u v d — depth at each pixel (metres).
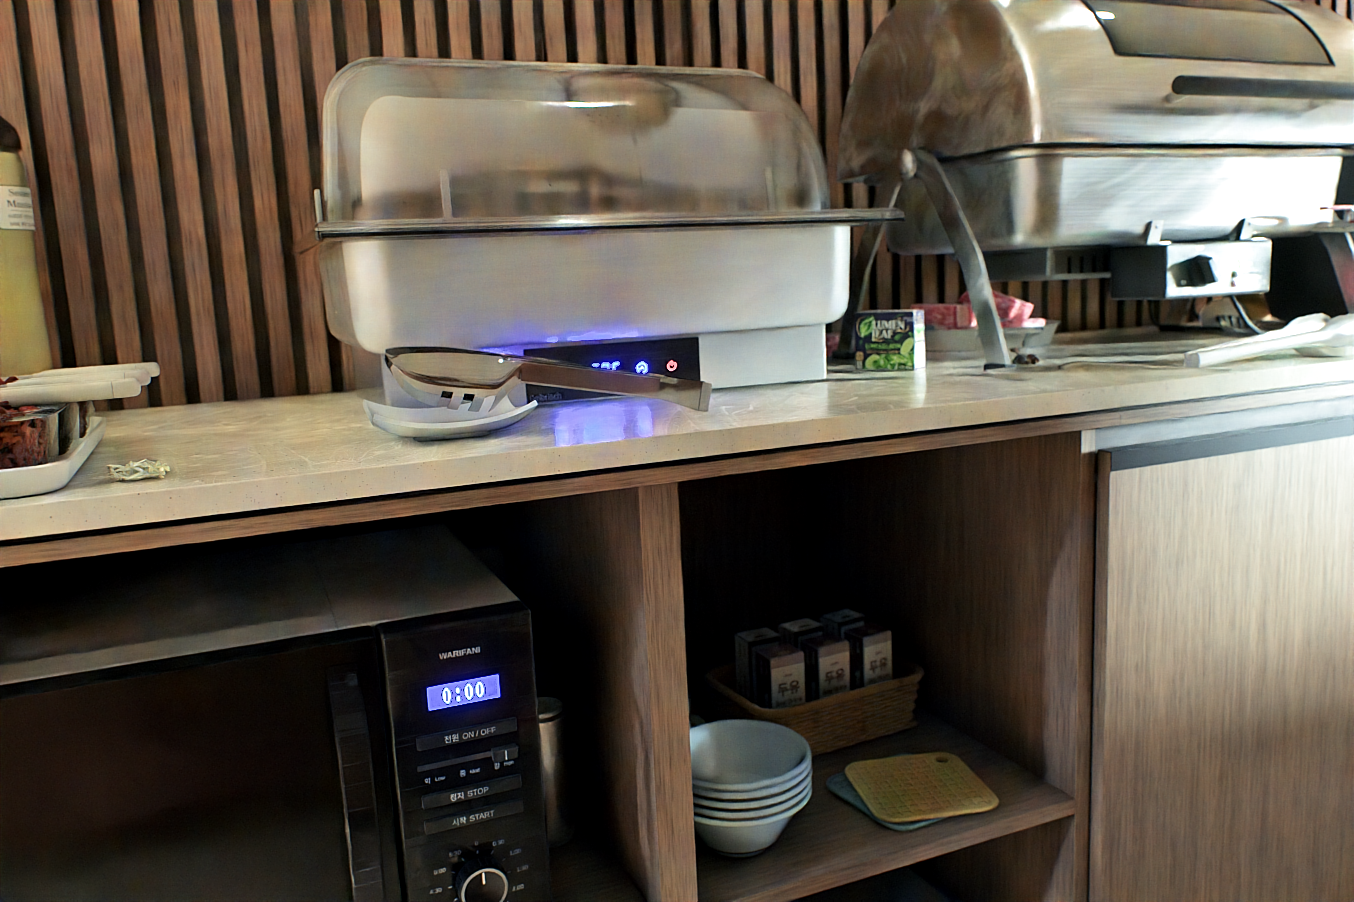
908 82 1.316
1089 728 1.143
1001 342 1.184
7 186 1.096
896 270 1.687
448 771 0.904
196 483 0.730
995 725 1.264
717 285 1.087
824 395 1.070
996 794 1.167
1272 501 1.181
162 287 1.271
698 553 1.569
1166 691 1.155
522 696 0.922
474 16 1.387
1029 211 1.206
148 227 1.257
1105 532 1.094
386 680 0.876
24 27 1.195
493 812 0.921
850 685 1.352
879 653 1.336
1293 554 1.207
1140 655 1.132
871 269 1.675
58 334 1.241
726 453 0.877
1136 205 1.246
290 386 1.343
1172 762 1.174
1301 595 1.222
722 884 1.019
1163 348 1.424
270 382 1.348
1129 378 1.091
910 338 1.268
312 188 1.337
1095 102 1.140
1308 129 1.268
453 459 0.788
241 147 1.299
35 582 1.086
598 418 0.974
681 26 1.499
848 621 1.389
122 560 1.266
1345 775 1.299
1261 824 1.248
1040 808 1.132
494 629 0.904
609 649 1.023
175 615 0.948
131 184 1.258
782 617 1.641
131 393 0.775
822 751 1.283
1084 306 1.843
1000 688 1.248
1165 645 1.145
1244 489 1.161
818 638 1.324
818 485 1.593
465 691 0.899
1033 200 1.201
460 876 0.913
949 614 1.325
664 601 0.922
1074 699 1.134
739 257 1.091
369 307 0.967
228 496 0.730
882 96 1.370
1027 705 1.206
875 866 1.053
